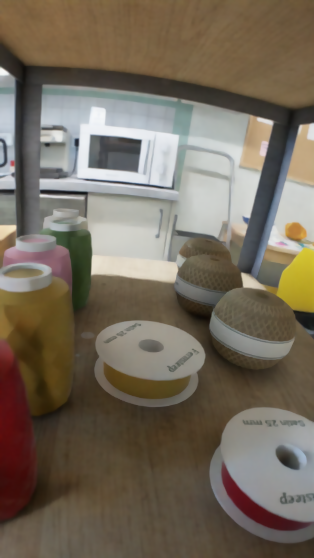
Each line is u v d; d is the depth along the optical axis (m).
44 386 0.201
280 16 0.160
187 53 0.265
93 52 0.288
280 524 0.172
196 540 0.169
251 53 0.235
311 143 1.597
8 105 1.378
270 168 0.469
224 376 0.299
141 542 0.164
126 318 0.366
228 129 1.565
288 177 1.741
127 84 0.373
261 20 0.171
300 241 1.821
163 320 0.374
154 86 0.377
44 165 1.417
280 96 0.348
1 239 0.464
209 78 0.339
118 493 0.187
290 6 0.145
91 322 0.348
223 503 0.188
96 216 1.384
